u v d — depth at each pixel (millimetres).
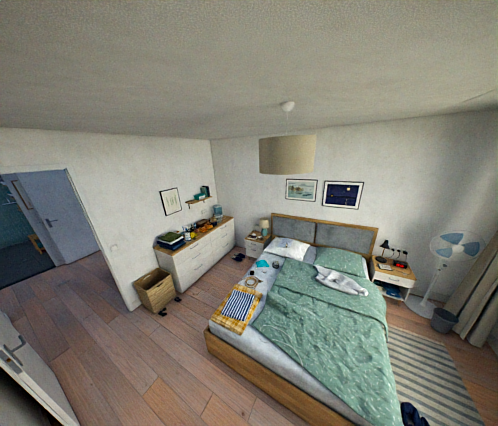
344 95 964
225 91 811
